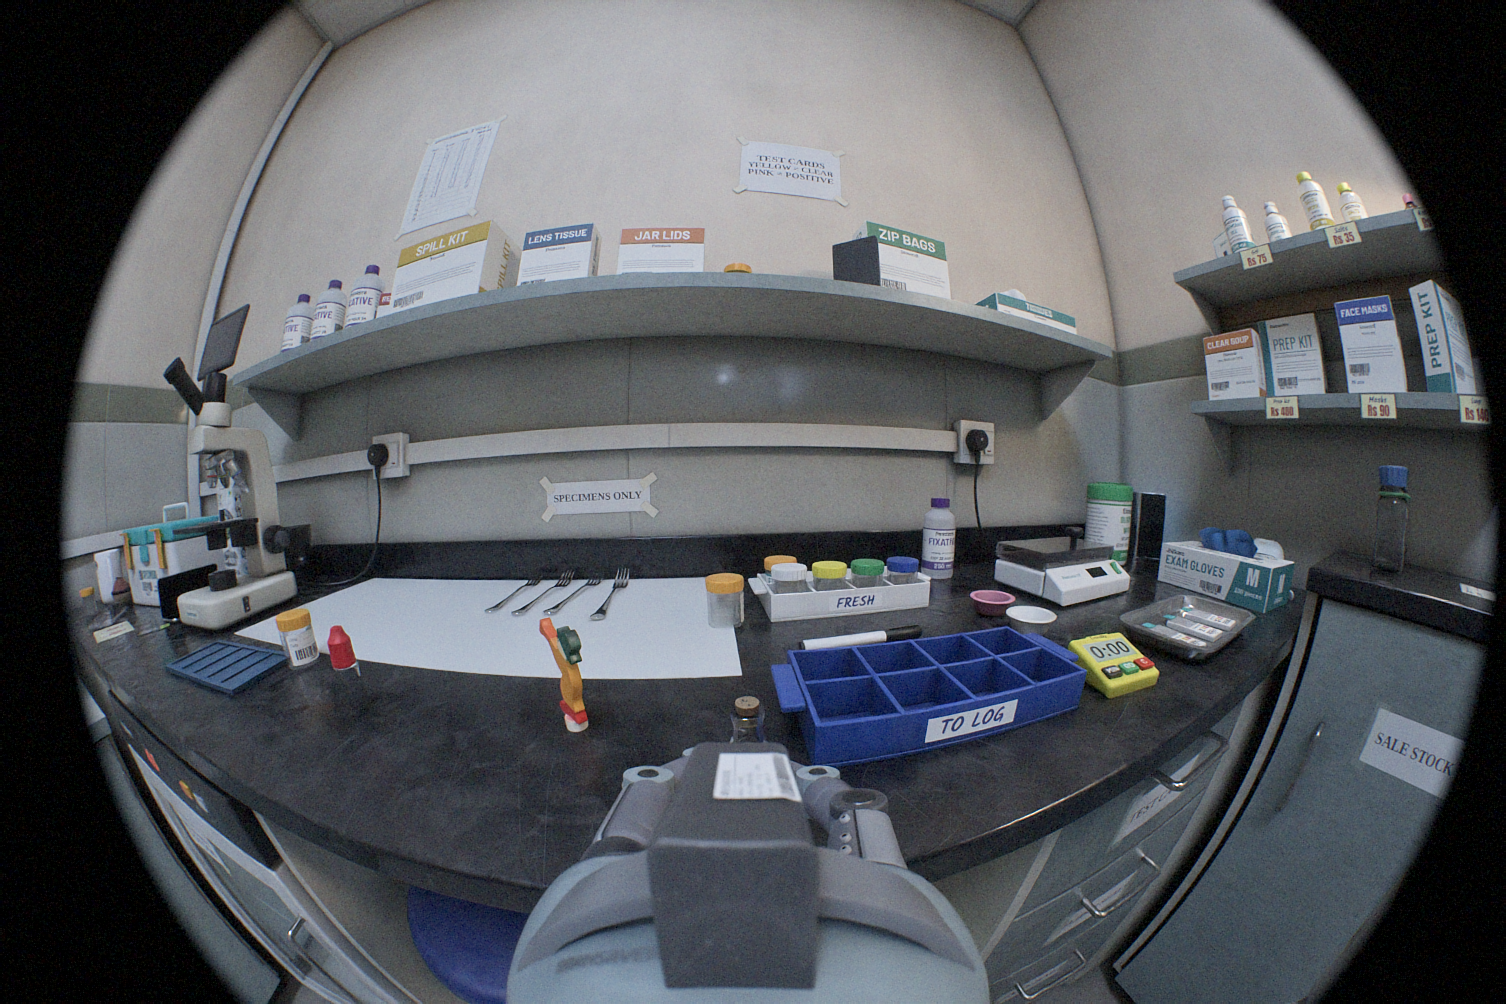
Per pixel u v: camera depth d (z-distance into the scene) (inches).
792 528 28.97
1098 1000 12.07
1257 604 13.29
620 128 22.54
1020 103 27.46
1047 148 28.74
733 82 23.21
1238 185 12.51
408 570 23.60
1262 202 11.09
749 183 25.18
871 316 22.51
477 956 7.06
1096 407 32.70
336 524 22.29
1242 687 8.22
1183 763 9.91
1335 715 6.16
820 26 22.90
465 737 8.35
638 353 25.66
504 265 19.34
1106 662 10.81
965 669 11.15
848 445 28.14
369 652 11.58
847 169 26.19
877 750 8.77
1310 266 8.32
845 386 28.33
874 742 8.72
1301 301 11.31
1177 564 20.07
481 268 17.09
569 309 19.25
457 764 7.23
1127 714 8.80
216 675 5.44
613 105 21.91
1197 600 15.04
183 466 13.17
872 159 26.35
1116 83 18.22
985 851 6.09
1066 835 8.57
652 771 4.04
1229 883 8.45
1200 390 23.63
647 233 19.85
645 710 11.08
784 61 23.40
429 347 19.94
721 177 24.79
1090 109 23.56
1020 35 25.72
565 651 9.13
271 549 13.55
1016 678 10.09
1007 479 31.58
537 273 19.23
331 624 13.23
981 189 28.22
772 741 9.83
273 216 14.20
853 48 23.94
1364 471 8.87
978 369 29.94
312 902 4.45
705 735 10.03
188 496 14.27
